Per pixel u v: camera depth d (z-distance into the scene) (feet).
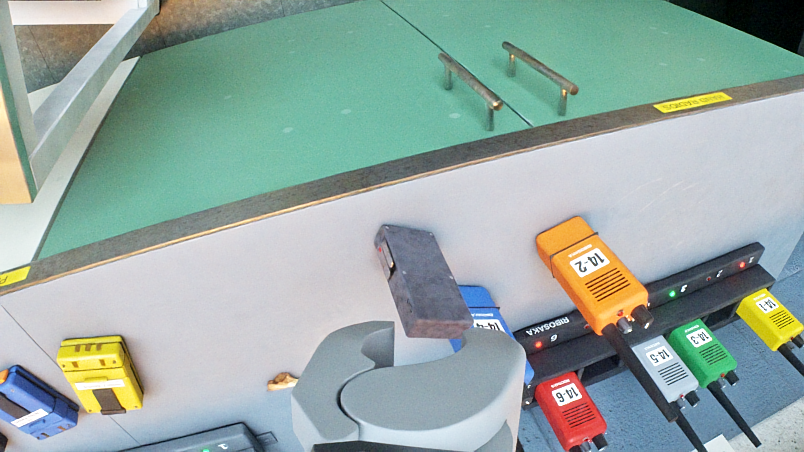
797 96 1.590
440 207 1.433
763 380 2.233
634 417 2.222
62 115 1.369
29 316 1.233
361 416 0.412
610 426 2.208
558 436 1.820
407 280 1.242
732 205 1.914
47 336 1.299
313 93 2.096
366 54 2.416
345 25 2.899
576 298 1.450
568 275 1.470
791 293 2.632
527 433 2.246
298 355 1.685
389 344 0.696
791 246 2.399
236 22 3.479
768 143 1.718
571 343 2.007
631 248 1.867
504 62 2.149
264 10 3.486
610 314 1.334
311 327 1.609
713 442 2.030
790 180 1.951
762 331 2.011
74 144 2.083
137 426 1.702
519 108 1.779
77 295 1.243
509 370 0.513
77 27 3.090
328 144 1.715
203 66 2.656
